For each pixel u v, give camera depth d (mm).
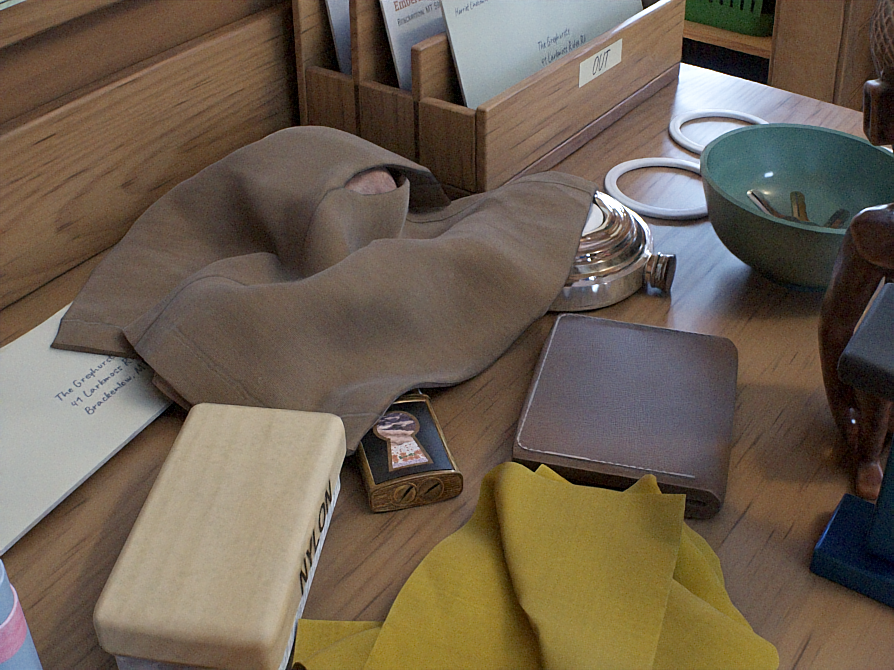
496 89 688
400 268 516
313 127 616
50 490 452
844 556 411
